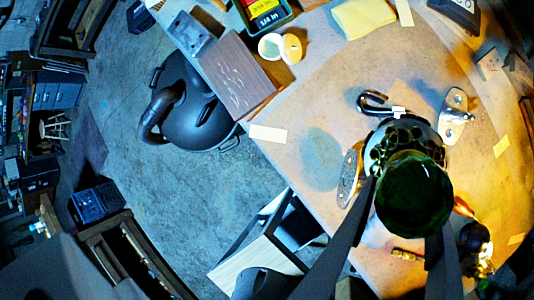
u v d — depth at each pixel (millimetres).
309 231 1072
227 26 356
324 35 304
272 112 357
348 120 317
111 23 1687
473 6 167
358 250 345
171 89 701
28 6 858
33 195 2376
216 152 1471
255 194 1424
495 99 211
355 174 276
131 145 1793
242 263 683
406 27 254
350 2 266
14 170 1842
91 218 1561
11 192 2046
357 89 303
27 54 1239
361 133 313
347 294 1122
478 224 235
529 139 177
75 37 1638
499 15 153
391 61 276
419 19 242
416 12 241
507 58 171
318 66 318
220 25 360
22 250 2458
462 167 257
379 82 289
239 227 1520
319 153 342
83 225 1503
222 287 745
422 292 306
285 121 352
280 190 1357
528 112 163
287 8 303
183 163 1594
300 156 354
